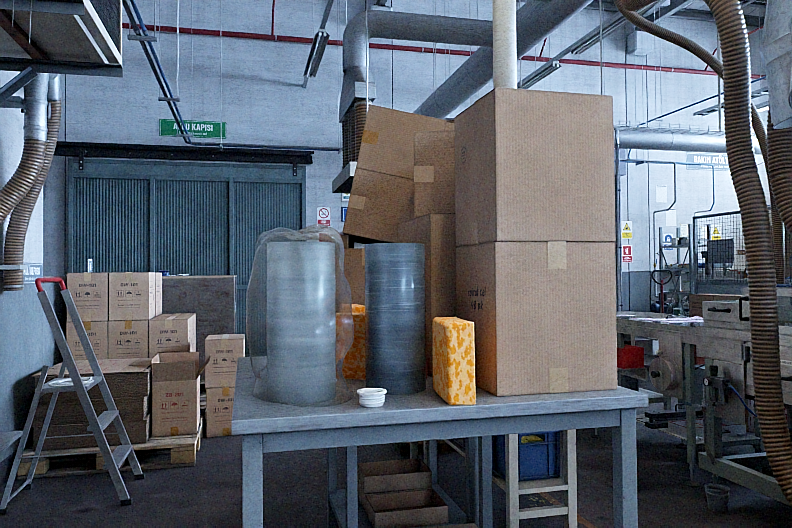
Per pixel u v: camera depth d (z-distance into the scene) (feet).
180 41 28.683
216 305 20.552
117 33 10.207
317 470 12.402
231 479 11.901
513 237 4.749
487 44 16.069
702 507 10.283
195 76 28.807
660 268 32.249
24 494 11.180
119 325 15.144
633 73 34.369
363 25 15.053
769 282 8.108
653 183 34.516
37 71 9.819
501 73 8.598
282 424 4.078
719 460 10.362
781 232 11.499
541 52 32.300
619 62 34.174
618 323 13.638
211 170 28.497
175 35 28.637
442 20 15.543
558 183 4.855
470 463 7.921
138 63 28.226
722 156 35.634
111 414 11.513
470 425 4.472
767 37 7.027
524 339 4.752
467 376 4.426
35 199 11.697
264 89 29.547
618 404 4.673
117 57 10.067
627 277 33.991
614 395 4.707
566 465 8.407
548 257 4.812
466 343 4.439
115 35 10.047
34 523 9.860
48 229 27.187
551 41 33.214
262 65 29.550
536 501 10.618
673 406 17.989
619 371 13.343
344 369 5.550
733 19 8.115
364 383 5.317
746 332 9.721
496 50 8.652
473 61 18.188
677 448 13.720
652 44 34.701
